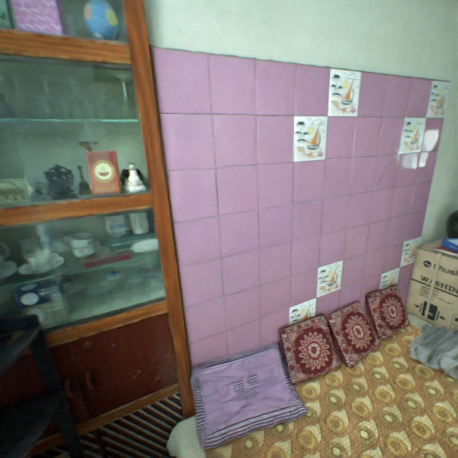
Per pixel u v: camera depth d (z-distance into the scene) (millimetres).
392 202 1538
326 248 1388
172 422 1208
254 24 942
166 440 1225
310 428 1130
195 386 1188
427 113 1465
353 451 1035
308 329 1409
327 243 1381
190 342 1153
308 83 1073
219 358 1254
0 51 639
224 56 898
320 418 1170
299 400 1249
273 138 1068
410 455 1010
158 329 1045
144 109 813
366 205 1440
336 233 1392
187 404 1215
